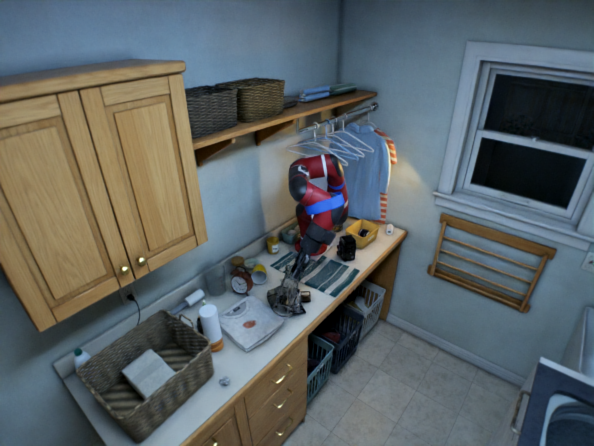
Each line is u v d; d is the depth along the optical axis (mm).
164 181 1131
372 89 2135
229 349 1539
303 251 1303
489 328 2285
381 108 2150
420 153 2109
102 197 979
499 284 2078
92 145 910
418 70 1906
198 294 1788
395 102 2075
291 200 2299
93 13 1058
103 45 1119
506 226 1945
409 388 2329
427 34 1792
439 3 1688
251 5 1532
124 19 1140
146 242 1159
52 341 1313
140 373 1317
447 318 2481
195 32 1369
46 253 903
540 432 1146
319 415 2175
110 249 1053
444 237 2193
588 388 1282
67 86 804
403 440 2018
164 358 1485
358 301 2748
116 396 1318
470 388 2307
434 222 2241
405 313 2726
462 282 2264
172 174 1146
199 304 1789
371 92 2105
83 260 995
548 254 1834
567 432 1388
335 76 2224
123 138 973
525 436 1138
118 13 1118
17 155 776
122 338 1343
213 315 1416
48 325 965
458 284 2290
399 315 2776
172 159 1127
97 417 1243
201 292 1802
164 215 1175
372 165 2163
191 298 1759
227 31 1485
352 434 2061
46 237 890
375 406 2221
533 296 1998
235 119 1398
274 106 1536
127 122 966
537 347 2105
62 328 1332
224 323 1638
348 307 2570
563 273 1833
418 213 2291
